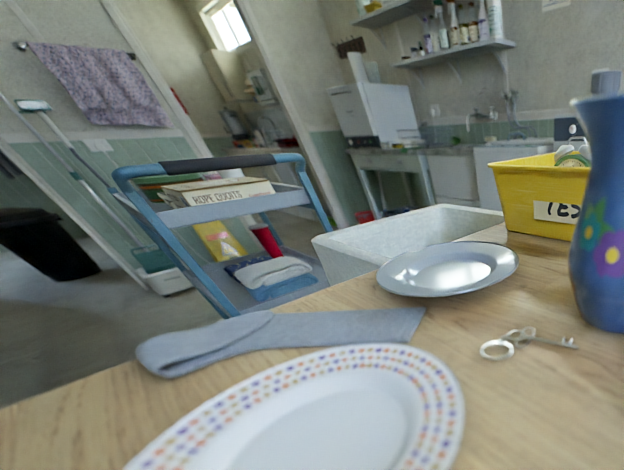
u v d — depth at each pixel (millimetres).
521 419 197
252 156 850
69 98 1967
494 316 305
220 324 299
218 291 943
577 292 264
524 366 240
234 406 193
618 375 227
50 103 1923
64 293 2532
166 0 3925
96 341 1893
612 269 221
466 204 2354
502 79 2149
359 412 200
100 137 2102
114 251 2323
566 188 428
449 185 2368
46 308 2309
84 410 218
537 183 449
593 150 202
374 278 396
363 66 2558
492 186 1999
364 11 2342
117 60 1998
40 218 2514
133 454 186
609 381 222
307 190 1035
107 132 2117
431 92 2555
